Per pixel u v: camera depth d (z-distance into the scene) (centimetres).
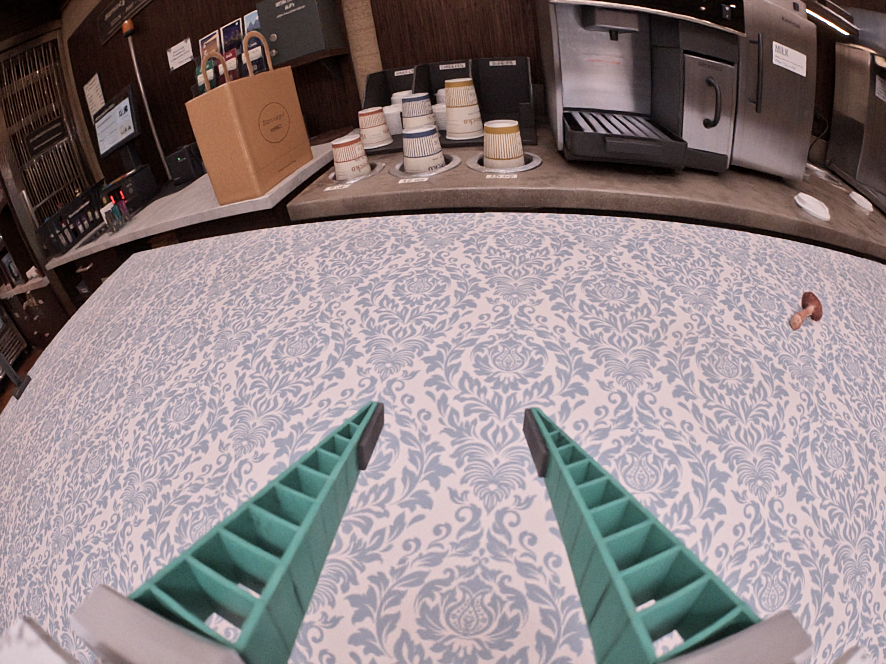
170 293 51.4
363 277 44.3
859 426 17.7
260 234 60.9
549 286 38.4
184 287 51.7
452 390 30.1
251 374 34.5
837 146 59.1
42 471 25.7
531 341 32.9
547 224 48.5
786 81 37.5
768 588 12.9
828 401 20.9
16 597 11.7
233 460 27.1
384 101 96.5
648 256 40.5
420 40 89.3
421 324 36.6
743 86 43.3
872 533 10.6
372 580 19.5
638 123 58.1
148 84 102.3
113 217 87.3
